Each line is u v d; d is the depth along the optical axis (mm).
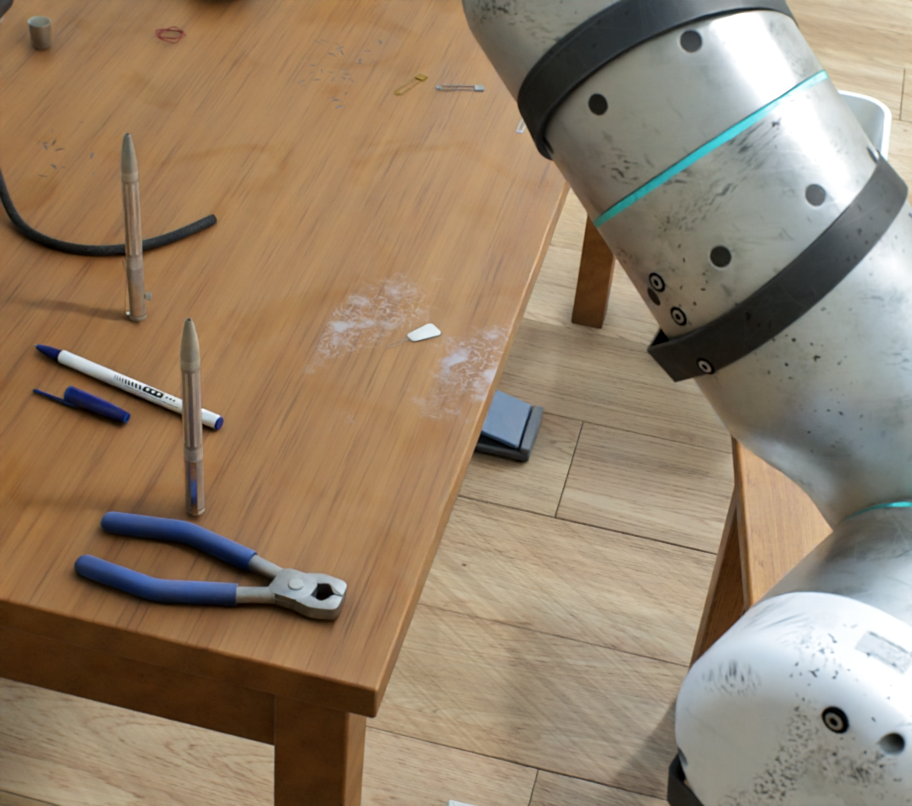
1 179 1203
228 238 1208
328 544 987
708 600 1770
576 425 2236
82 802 1730
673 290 627
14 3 1442
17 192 1231
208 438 1047
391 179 1282
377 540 992
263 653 920
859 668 546
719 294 614
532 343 2360
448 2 1505
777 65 609
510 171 1304
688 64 600
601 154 619
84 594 942
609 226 638
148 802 1736
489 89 1395
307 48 1423
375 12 1480
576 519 2101
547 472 2162
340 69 1401
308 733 978
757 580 1413
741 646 572
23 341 1104
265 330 1132
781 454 640
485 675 1900
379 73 1401
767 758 577
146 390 1064
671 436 2234
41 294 1143
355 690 911
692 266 616
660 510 2125
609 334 2390
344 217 1240
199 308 1145
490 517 2093
